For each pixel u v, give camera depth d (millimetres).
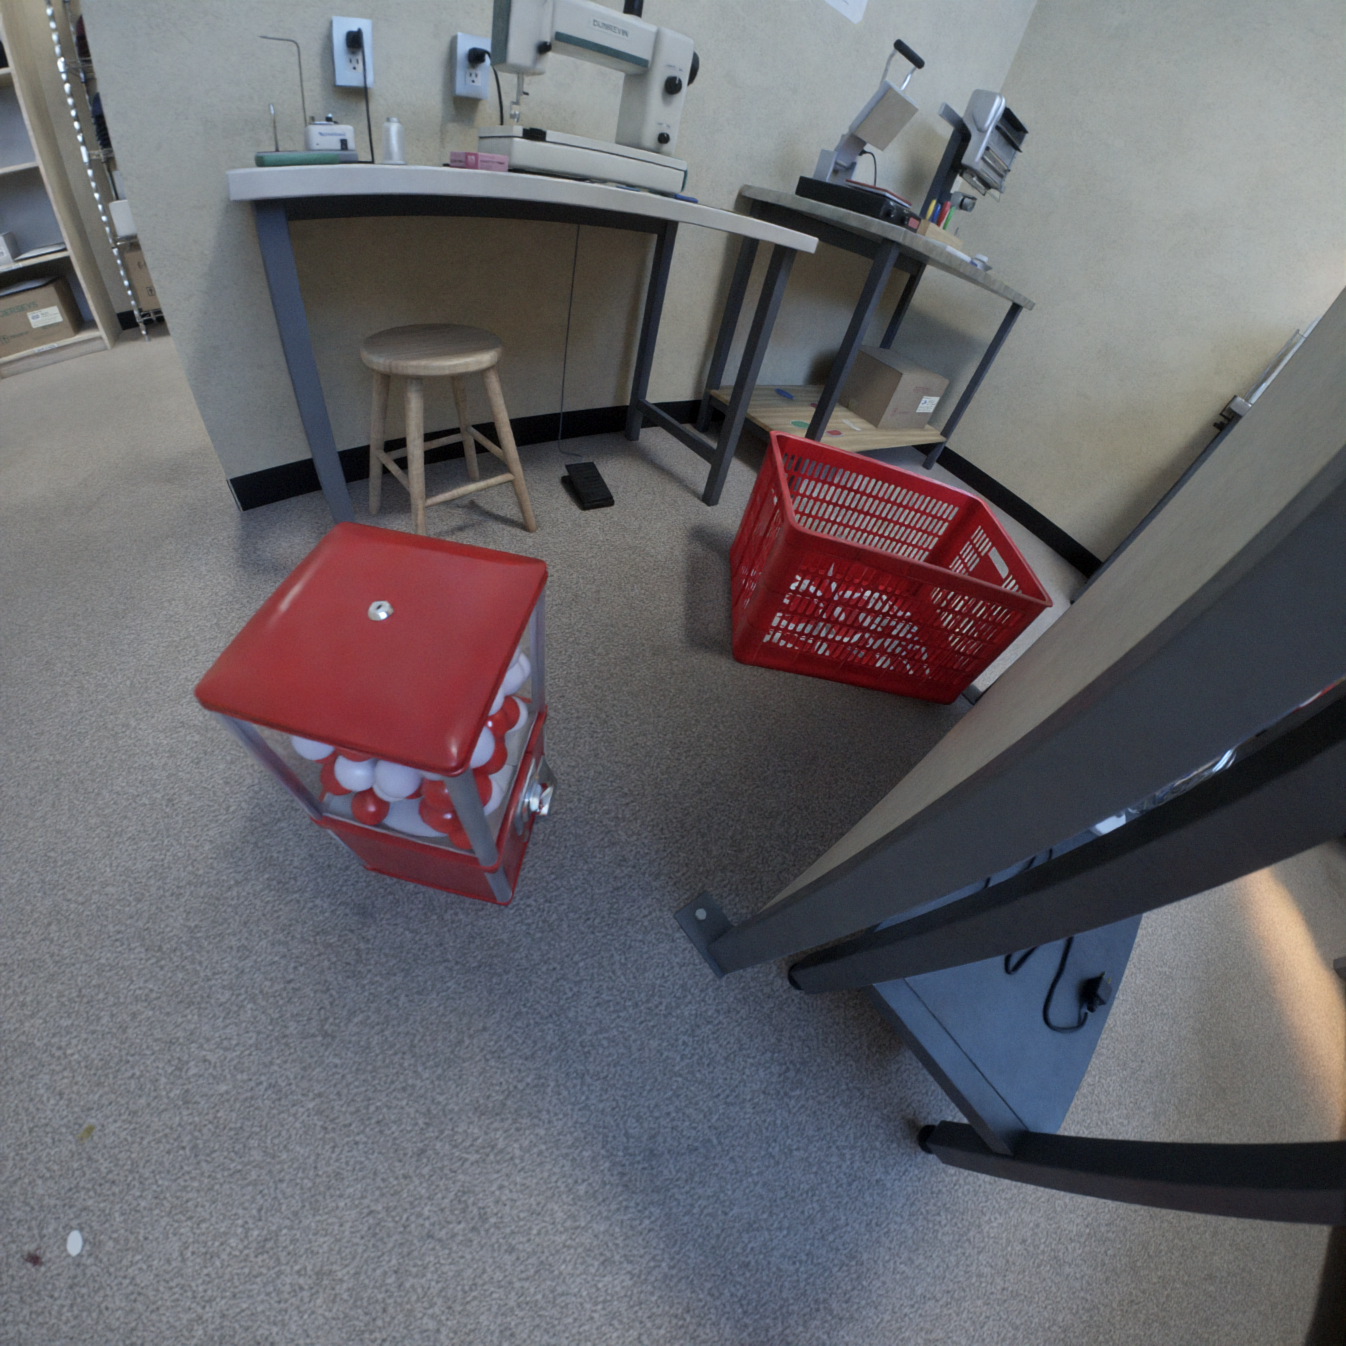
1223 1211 200
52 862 507
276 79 508
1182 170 959
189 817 619
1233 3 552
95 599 804
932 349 2011
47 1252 240
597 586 1125
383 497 1192
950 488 1092
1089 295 1406
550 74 738
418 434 852
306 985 535
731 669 1046
